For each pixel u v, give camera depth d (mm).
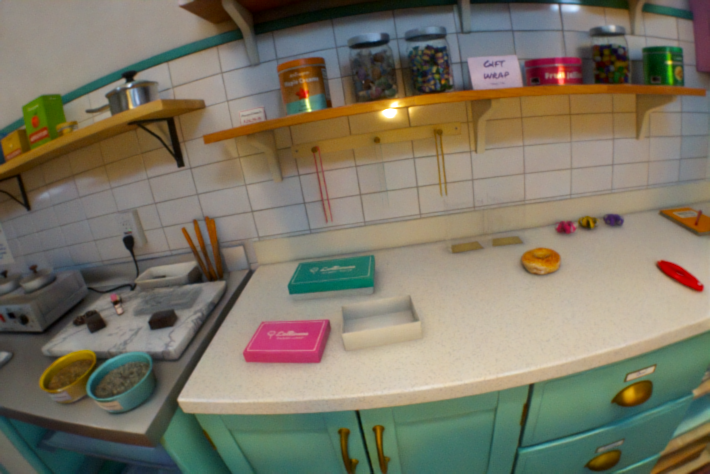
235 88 842
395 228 961
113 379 517
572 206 921
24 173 927
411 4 753
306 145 887
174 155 876
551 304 597
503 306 625
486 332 565
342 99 851
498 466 578
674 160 858
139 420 460
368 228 963
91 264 1047
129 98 671
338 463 583
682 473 710
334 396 487
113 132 783
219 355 616
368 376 517
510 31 768
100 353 617
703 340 468
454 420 532
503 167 900
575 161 883
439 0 746
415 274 810
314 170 919
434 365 515
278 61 817
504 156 889
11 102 840
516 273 730
